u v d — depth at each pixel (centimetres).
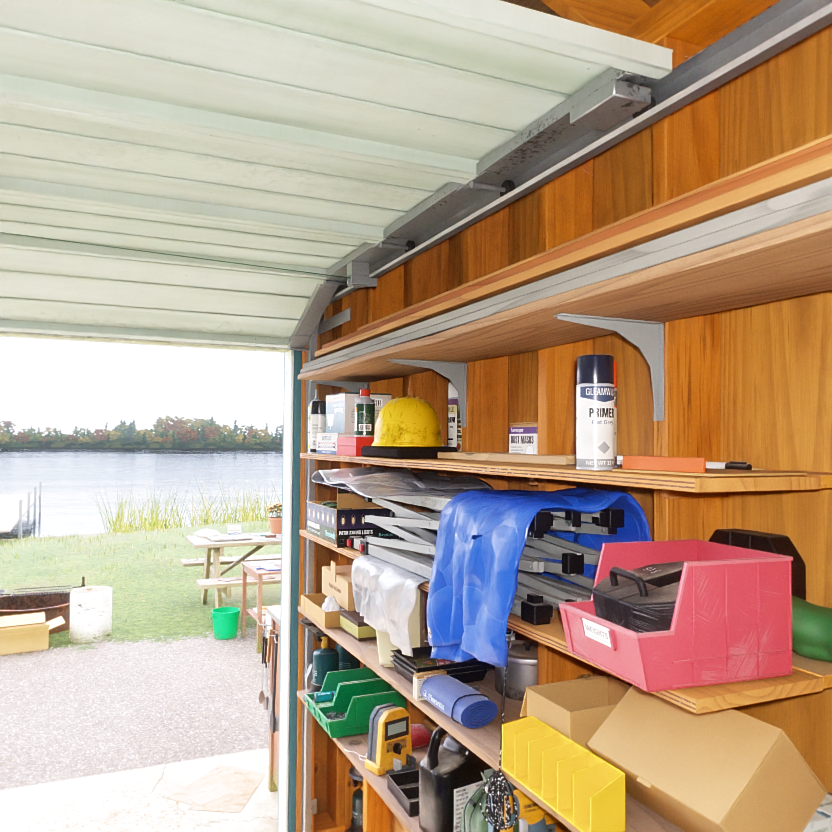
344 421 253.8
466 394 216.5
